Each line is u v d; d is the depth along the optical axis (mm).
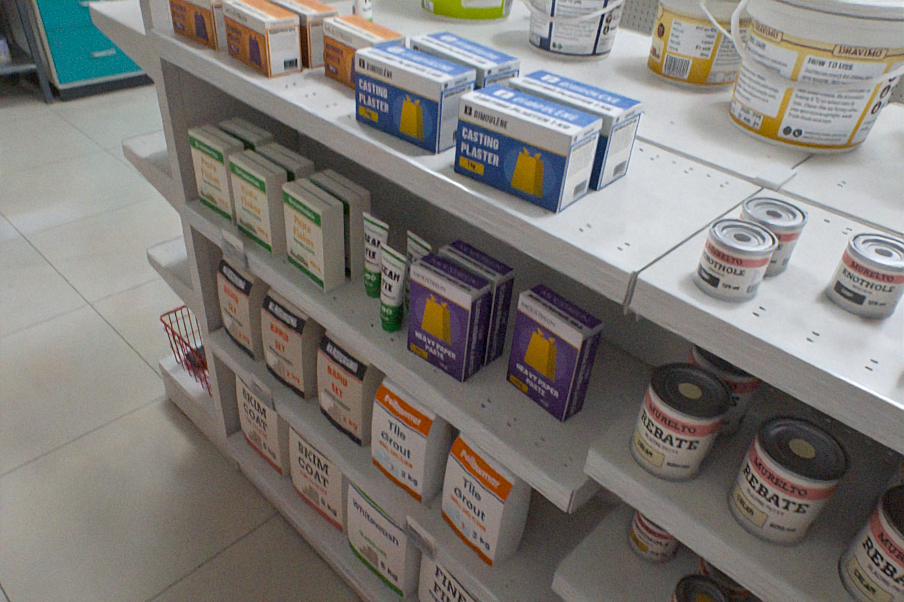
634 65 1257
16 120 3700
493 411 1004
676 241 750
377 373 1297
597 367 1100
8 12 3963
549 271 1195
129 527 1772
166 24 1260
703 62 1142
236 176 1261
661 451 789
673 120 1045
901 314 665
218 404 1820
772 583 721
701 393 779
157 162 1549
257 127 1361
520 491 1097
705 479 813
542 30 1250
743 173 893
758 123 993
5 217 2919
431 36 983
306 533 1671
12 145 3461
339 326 1159
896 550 648
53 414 2061
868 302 650
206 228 1392
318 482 1579
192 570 1688
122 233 2883
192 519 1802
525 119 753
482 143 803
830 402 597
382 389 1234
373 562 1517
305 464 1588
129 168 3354
